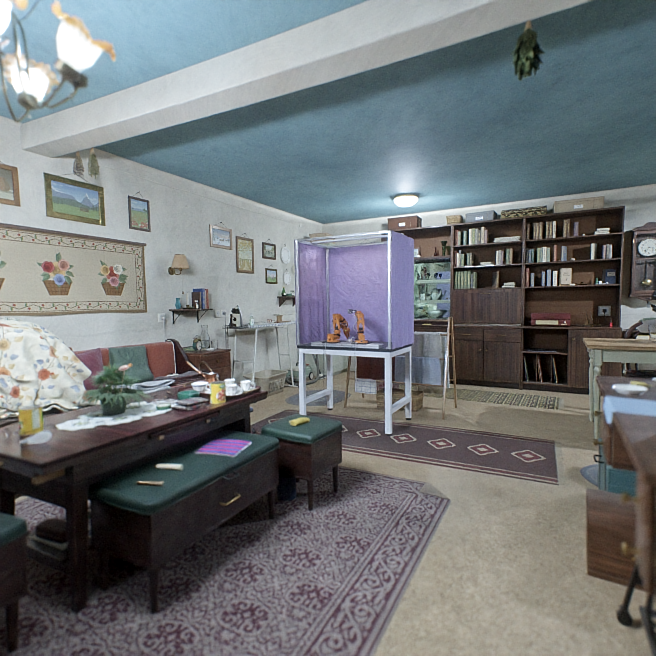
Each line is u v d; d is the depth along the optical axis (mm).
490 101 2791
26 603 1642
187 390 2508
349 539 2004
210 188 4718
